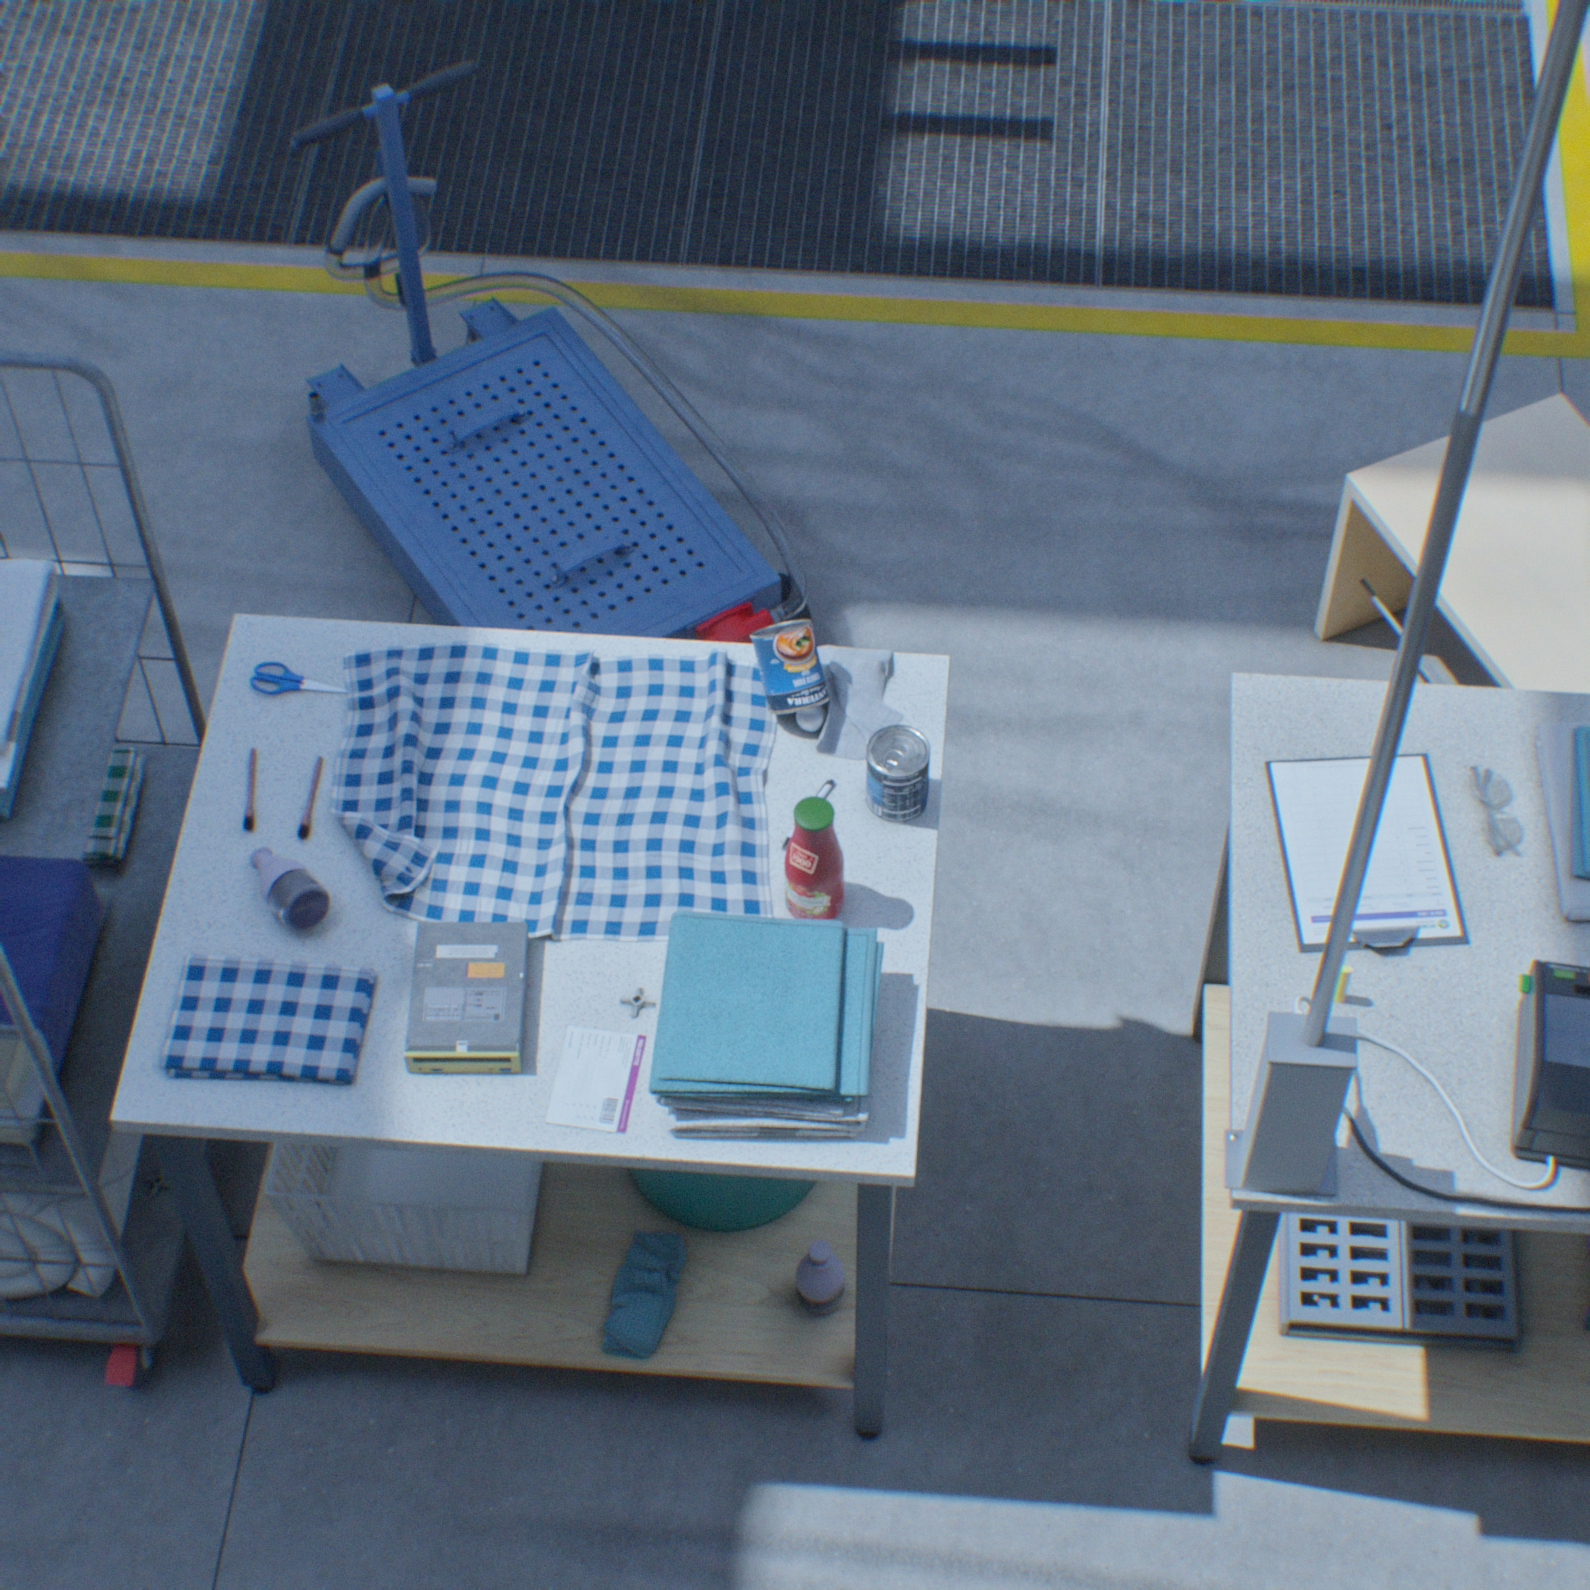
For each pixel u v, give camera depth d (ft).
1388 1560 14.603
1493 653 16.085
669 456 18.048
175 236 20.111
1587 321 19.428
